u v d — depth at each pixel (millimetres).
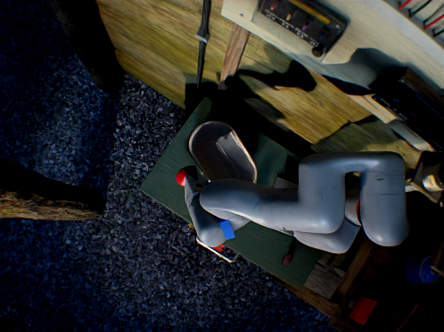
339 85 689
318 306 1039
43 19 1766
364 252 1010
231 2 642
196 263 1631
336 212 514
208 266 1634
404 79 499
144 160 1692
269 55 821
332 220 513
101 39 1295
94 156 1667
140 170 1685
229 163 1096
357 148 984
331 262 1493
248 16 656
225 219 735
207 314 1599
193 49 1025
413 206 947
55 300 1510
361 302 848
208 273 1632
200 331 1570
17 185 689
